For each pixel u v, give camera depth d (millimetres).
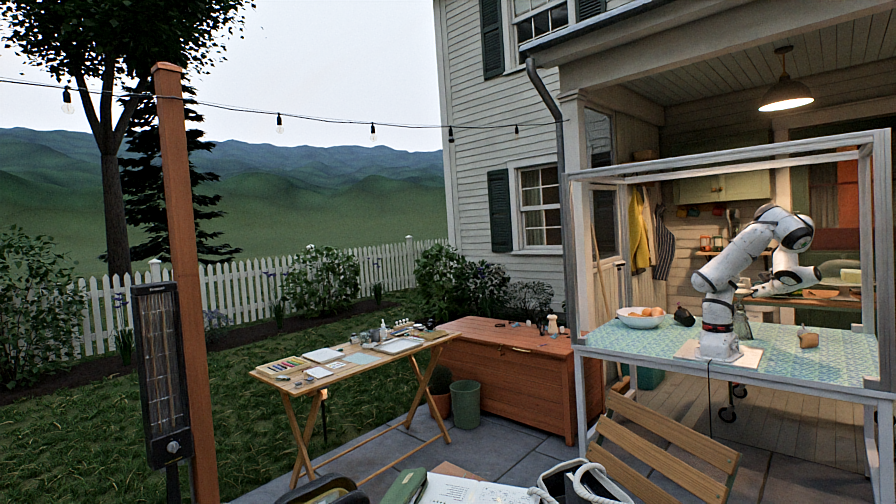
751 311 3873
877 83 3424
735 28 2335
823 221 3703
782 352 1867
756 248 1699
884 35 2895
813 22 2117
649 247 3864
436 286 5753
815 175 3716
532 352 2694
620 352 2027
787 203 3844
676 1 2340
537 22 8194
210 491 2083
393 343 2551
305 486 882
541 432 2749
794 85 2904
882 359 1432
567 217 2166
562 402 2574
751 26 2287
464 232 6567
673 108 4451
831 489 2031
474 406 2852
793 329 2185
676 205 4502
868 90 3465
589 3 4952
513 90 5767
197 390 2050
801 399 2959
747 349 1899
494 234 6148
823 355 1800
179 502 1761
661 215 4324
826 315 3727
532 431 2769
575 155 3032
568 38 2775
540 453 2515
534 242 6021
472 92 6245
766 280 2110
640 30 2490
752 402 2963
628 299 2787
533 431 2769
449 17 6434
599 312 3345
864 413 2064
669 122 4484
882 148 1400
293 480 2272
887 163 1389
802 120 3729
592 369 2794
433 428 2899
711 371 1785
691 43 2484
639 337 2226
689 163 1772
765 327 2252
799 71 3573
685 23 2493
